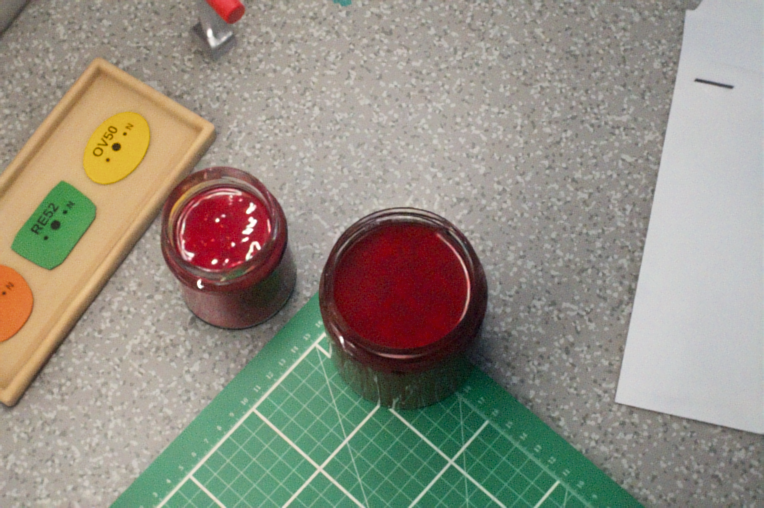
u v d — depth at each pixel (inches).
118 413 30.95
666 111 33.32
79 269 32.04
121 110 33.50
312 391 30.89
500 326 31.48
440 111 33.46
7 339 31.41
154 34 34.42
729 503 29.89
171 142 33.16
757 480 30.06
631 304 31.59
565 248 32.12
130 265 32.22
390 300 28.45
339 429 30.56
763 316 31.18
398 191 32.73
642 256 32.00
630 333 31.26
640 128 33.17
